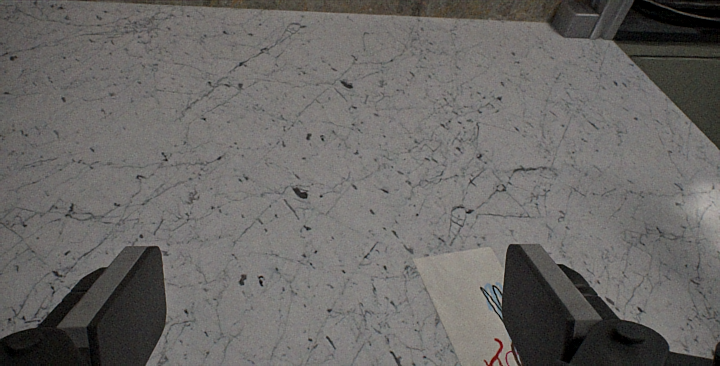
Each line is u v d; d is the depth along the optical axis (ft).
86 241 1.301
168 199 1.436
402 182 1.658
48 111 1.567
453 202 1.643
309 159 1.646
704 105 4.030
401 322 1.322
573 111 2.122
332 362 1.217
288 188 1.548
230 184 1.515
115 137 1.549
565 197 1.762
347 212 1.530
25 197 1.352
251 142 1.646
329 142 1.716
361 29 2.227
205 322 1.221
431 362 1.266
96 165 1.466
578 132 2.030
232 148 1.612
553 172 1.837
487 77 2.167
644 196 1.847
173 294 1.252
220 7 2.129
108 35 1.866
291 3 2.196
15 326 1.131
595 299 0.392
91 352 0.328
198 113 1.687
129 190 1.431
